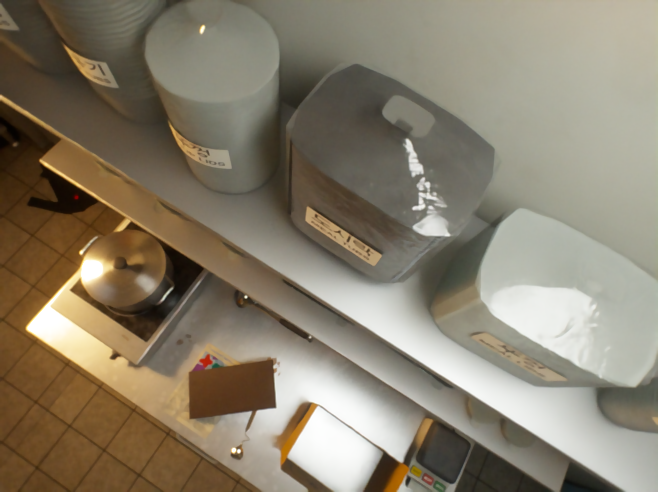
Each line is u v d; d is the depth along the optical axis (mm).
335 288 592
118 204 969
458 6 404
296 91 657
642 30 338
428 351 577
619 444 565
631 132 414
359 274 603
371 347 926
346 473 1285
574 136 453
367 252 489
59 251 2244
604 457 557
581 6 348
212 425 1286
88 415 2002
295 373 1365
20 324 2102
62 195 2346
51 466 1917
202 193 616
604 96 399
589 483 1852
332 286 592
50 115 630
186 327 1374
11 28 550
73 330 1332
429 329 587
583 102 416
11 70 648
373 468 1298
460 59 451
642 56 354
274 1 527
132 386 1297
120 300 1175
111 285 1177
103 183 982
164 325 1297
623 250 554
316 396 1349
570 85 408
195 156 527
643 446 567
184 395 1305
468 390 566
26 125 2248
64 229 2286
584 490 1905
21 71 649
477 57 438
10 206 2295
